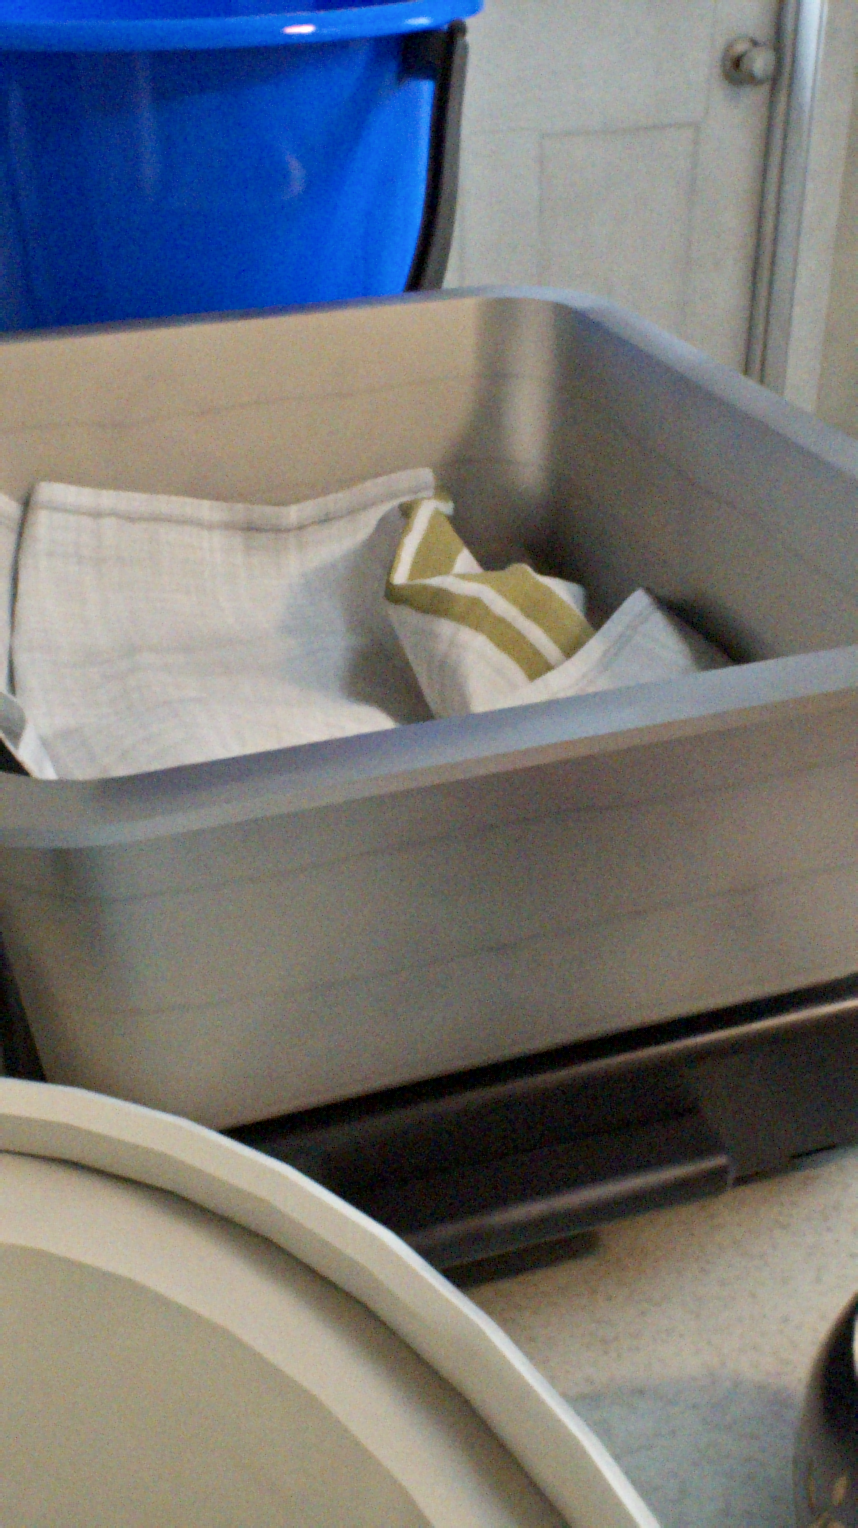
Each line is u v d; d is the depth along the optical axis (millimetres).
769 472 448
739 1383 385
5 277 627
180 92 578
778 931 368
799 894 363
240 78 581
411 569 504
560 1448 176
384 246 652
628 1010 366
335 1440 195
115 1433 227
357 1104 376
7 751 363
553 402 579
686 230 2419
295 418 569
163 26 555
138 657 509
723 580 479
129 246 606
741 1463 367
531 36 2202
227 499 573
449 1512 181
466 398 587
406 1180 385
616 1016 366
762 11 2285
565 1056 390
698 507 489
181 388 551
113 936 306
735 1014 402
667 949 359
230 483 571
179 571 563
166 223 602
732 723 306
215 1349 208
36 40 555
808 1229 427
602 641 472
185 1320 209
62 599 538
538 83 2236
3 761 374
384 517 549
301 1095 346
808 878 361
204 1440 216
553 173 2310
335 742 295
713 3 2258
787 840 351
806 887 362
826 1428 297
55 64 572
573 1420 179
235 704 445
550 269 2380
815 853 357
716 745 328
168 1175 219
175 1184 219
